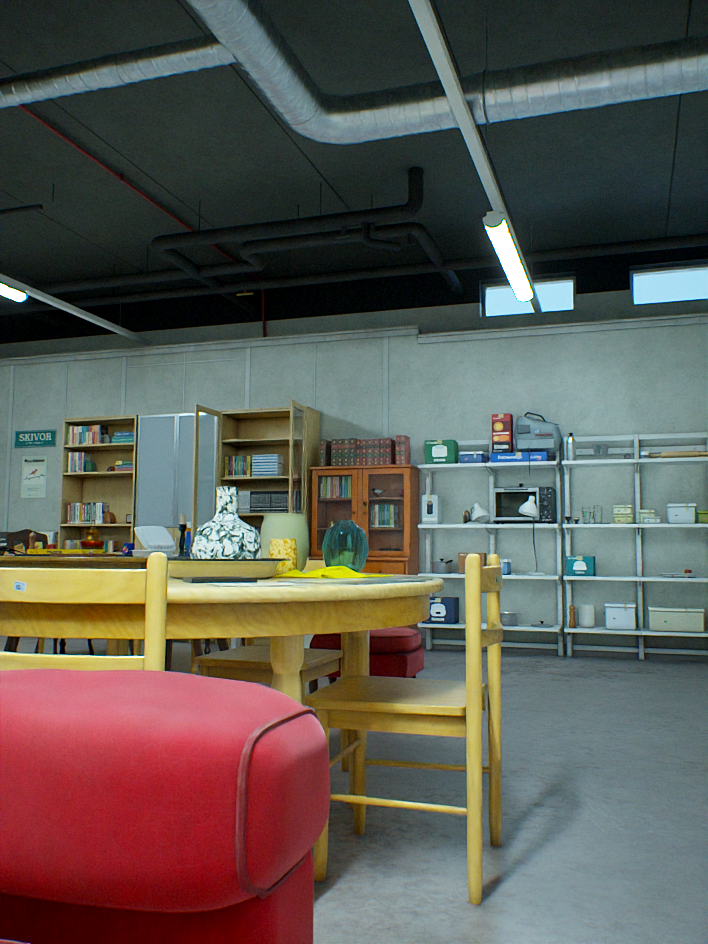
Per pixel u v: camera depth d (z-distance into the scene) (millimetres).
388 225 6245
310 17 4243
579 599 6592
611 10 4171
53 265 7981
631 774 3052
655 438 6431
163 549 5120
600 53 3858
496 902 1928
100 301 7922
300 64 3900
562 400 6772
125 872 774
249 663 2765
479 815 1932
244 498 7279
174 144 5583
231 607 1718
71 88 3863
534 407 6838
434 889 1999
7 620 1721
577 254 6561
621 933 1775
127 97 5006
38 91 3907
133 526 7545
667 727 3881
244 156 5745
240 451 7616
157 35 4401
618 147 5580
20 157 5784
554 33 4360
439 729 2006
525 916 1855
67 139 5443
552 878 2072
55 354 8343
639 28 4313
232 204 6544
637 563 6388
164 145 5597
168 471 7462
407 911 1876
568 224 6894
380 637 4295
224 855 759
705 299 7020
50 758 801
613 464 6353
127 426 8017
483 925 1808
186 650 6723
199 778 763
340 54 4557
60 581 1526
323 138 4294
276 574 2452
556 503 6617
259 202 6503
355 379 7349
